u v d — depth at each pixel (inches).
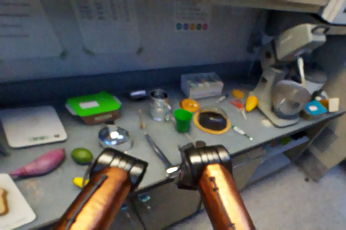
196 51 44.17
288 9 34.28
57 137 31.66
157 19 35.13
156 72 41.92
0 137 29.92
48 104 35.00
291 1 32.51
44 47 29.85
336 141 77.22
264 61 45.42
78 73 35.03
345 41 59.95
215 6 38.79
